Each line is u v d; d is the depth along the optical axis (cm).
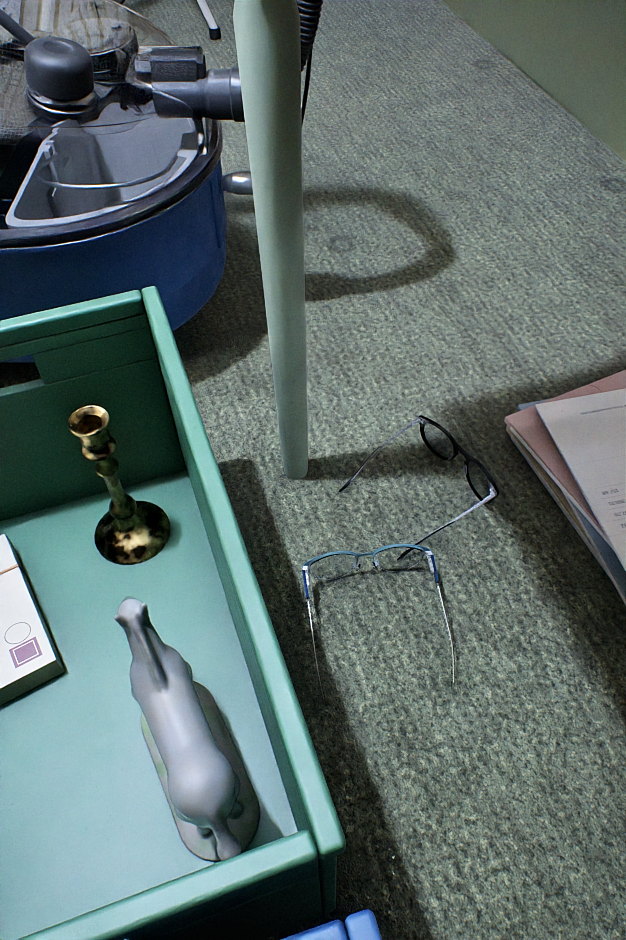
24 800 65.0
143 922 36.9
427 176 128.7
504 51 22.0
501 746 68.1
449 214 121.3
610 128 18.4
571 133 136.7
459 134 137.4
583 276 110.5
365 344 102.3
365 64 156.4
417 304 107.4
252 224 120.8
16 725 69.1
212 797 52.0
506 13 21.4
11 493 80.9
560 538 81.9
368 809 65.0
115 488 74.6
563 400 89.8
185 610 76.2
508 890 60.8
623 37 17.2
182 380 60.6
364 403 95.3
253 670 57.7
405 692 71.4
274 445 91.3
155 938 42.9
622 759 67.1
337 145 135.9
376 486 87.0
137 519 80.3
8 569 76.1
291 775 44.5
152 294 67.6
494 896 60.6
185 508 84.2
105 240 77.3
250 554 81.5
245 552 50.3
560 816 64.2
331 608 77.2
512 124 139.2
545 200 123.2
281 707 43.5
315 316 106.2
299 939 36.3
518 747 68.0
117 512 77.0
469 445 90.6
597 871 61.6
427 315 105.8
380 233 118.5
